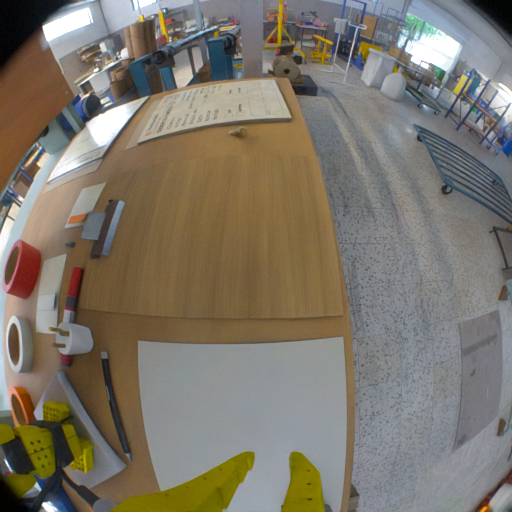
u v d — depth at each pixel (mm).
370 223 1274
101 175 259
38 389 137
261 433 153
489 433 674
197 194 233
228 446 147
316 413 160
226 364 175
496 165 1977
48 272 198
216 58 357
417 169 1518
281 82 367
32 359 151
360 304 1099
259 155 257
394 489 660
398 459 760
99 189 246
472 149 1957
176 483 124
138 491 111
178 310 189
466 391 869
